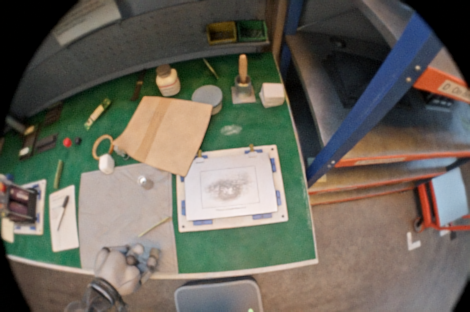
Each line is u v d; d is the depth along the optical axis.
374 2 0.212
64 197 0.577
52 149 0.630
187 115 0.603
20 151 0.612
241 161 0.579
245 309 1.000
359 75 0.527
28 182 0.595
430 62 0.164
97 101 0.679
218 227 0.548
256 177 0.567
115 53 0.641
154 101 0.637
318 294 1.238
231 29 0.605
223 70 0.694
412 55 0.166
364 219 1.363
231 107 0.650
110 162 0.579
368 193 1.228
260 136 0.622
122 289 0.324
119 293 0.321
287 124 0.633
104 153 0.617
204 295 1.020
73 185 0.589
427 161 0.904
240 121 0.636
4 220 0.543
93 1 0.344
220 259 0.534
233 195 0.555
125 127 0.640
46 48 0.446
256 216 0.544
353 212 1.378
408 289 1.199
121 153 0.565
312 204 1.218
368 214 1.371
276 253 0.537
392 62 0.210
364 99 0.309
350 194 1.228
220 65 0.702
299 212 0.564
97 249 0.534
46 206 0.568
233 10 0.533
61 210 0.549
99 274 0.312
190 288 1.030
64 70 0.566
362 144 0.530
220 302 1.011
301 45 0.633
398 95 0.248
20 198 0.470
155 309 1.212
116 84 0.697
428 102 0.564
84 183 0.589
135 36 0.556
